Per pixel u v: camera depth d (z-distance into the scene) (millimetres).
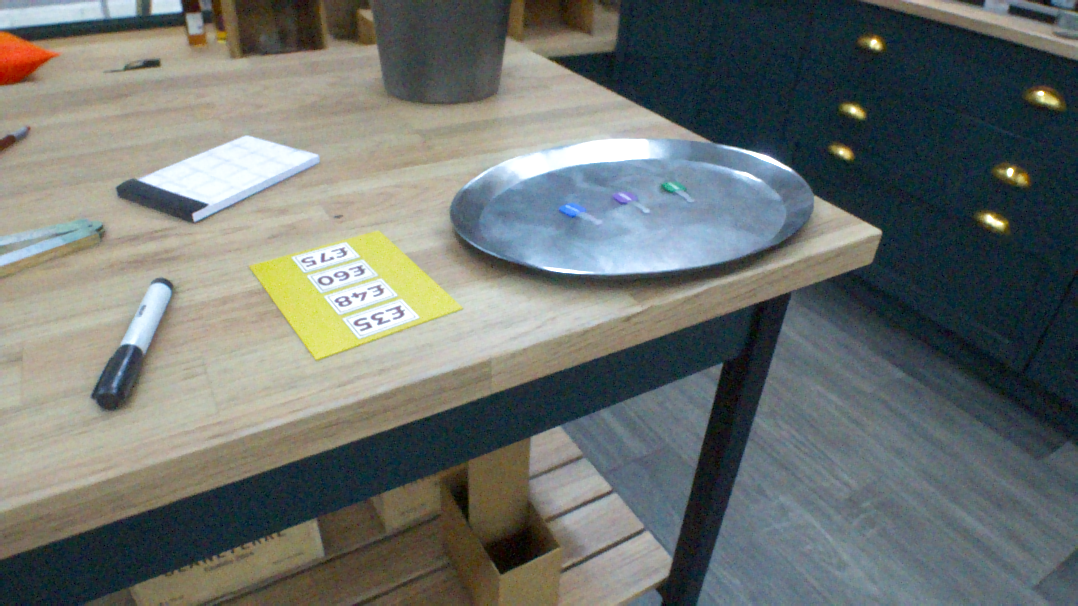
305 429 451
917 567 1381
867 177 2028
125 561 503
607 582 1090
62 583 483
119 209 659
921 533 1453
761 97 2296
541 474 1281
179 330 508
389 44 924
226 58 2431
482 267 604
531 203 704
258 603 1025
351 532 1141
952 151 1778
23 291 538
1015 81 1601
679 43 2563
